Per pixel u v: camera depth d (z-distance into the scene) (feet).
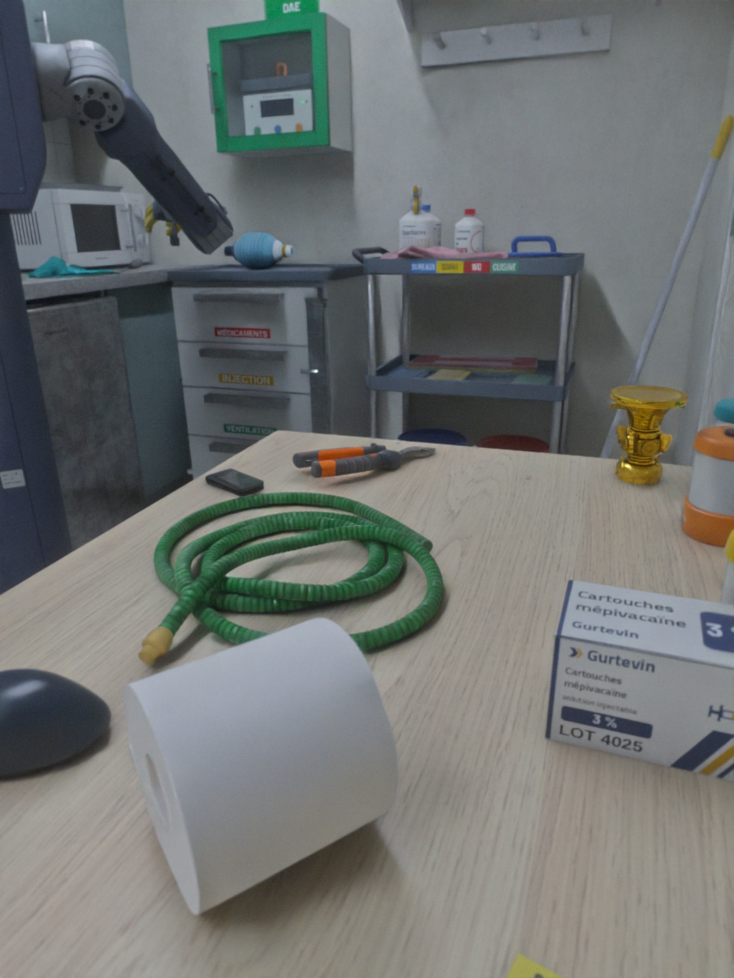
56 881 1.000
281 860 0.921
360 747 0.949
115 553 2.038
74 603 1.765
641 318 7.034
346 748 0.939
